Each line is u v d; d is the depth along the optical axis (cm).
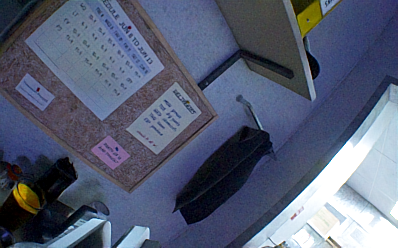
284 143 103.0
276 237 160.3
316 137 96.3
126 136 64.5
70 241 6.1
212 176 76.4
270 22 46.3
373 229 366.9
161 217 88.3
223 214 96.4
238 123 83.7
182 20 58.3
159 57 58.8
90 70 52.3
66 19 44.7
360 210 409.9
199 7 58.6
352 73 105.0
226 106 77.6
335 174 160.0
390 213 344.9
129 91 59.1
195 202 80.3
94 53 51.0
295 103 94.4
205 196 79.9
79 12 45.4
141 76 58.8
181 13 57.3
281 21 42.9
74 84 51.8
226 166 77.5
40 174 58.0
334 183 169.1
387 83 89.5
